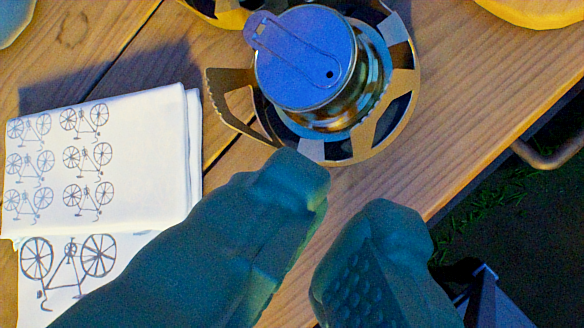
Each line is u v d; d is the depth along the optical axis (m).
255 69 0.266
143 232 0.348
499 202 1.050
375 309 0.096
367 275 0.102
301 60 0.254
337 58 0.245
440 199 0.277
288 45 0.258
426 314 0.093
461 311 0.876
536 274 1.029
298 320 0.303
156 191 0.335
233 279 0.076
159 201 0.333
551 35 0.263
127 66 0.379
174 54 0.362
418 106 0.287
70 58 0.404
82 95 0.396
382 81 0.282
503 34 0.272
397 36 0.264
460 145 0.275
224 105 0.271
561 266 1.012
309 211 0.101
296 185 0.100
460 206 1.102
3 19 0.400
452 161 0.276
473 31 0.279
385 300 0.095
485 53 0.275
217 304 0.071
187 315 0.066
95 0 0.400
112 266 0.354
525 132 0.828
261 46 0.263
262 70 0.263
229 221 0.089
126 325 0.059
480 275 0.900
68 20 0.410
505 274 1.052
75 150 0.370
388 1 0.301
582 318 0.988
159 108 0.339
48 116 0.382
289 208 0.100
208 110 0.345
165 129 0.336
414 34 0.292
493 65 0.273
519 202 1.055
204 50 0.352
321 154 0.274
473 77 0.276
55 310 0.368
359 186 0.296
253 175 0.107
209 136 0.343
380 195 0.291
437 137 0.281
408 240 0.105
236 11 0.311
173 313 0.065
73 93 0.399
